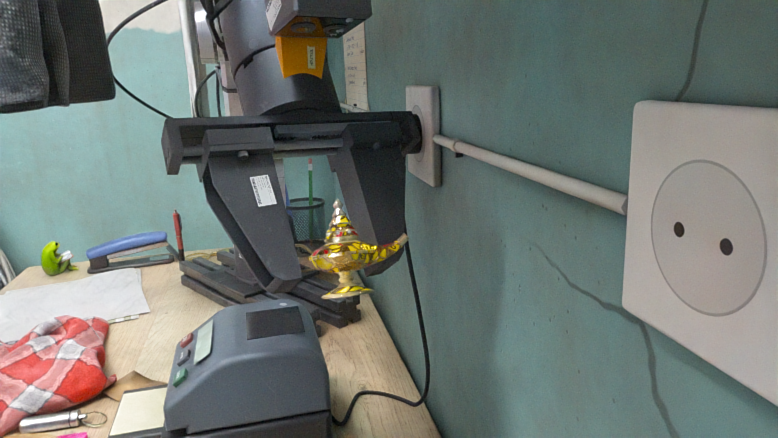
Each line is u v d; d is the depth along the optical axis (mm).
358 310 803
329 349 728
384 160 346
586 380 287
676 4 203
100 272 1054
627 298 232
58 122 1139
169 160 301
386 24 644
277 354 475
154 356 730
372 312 834
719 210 180
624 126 239
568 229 291
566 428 313
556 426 324
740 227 173
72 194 1174
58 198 1170
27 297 924
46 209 1170
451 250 485
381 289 823
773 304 164
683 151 194
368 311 838
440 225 509
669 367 225
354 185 339
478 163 405
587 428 291
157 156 1191
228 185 299
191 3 923
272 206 304
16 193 1152
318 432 499
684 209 195
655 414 236
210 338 512
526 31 316
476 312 438
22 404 584
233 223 315
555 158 298
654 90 219
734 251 176
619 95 240
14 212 1159
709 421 206
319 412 500
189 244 1245
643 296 222
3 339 788
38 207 1166
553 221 306
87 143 1158
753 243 169
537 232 325
